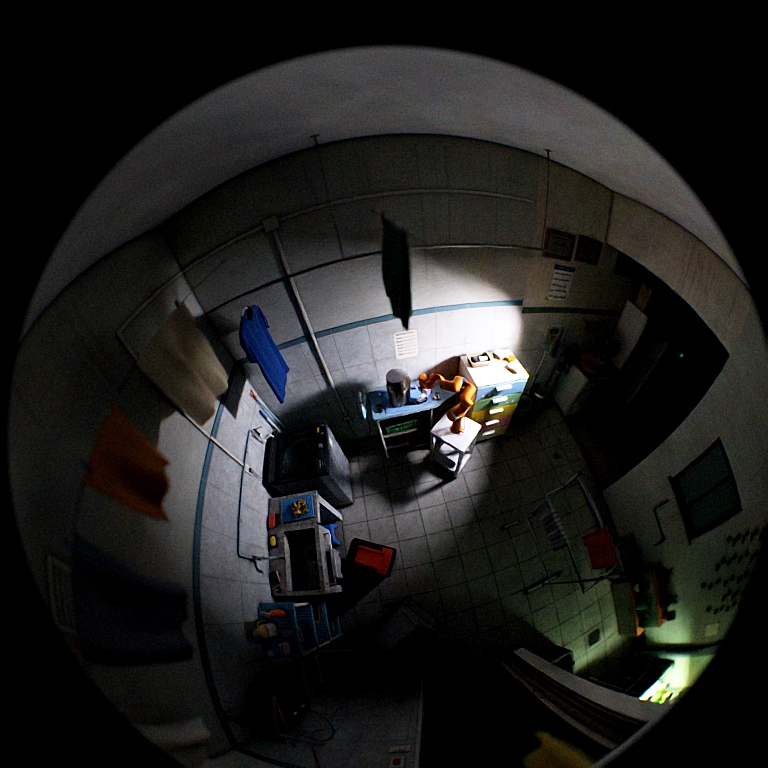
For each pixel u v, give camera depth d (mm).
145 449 556
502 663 1483
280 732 467
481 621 1884
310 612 1553
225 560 1206
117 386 610
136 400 750
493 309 1917
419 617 1504
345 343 1996
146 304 740
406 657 1300
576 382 2538
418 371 2435
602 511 2208
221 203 758
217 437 1470
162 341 667
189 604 761
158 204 326
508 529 2362
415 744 563
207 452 1328
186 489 1061
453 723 1213
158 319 881
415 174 919
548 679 816
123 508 572
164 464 656
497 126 362
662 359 1820
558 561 2049
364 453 3101
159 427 919
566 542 1267
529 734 797
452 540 2400
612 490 2110
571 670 1070
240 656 889
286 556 1755
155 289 797
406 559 2354
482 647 1721
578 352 2509
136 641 214
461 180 954
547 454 2754
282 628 1247
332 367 2183
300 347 1921
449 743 1026
